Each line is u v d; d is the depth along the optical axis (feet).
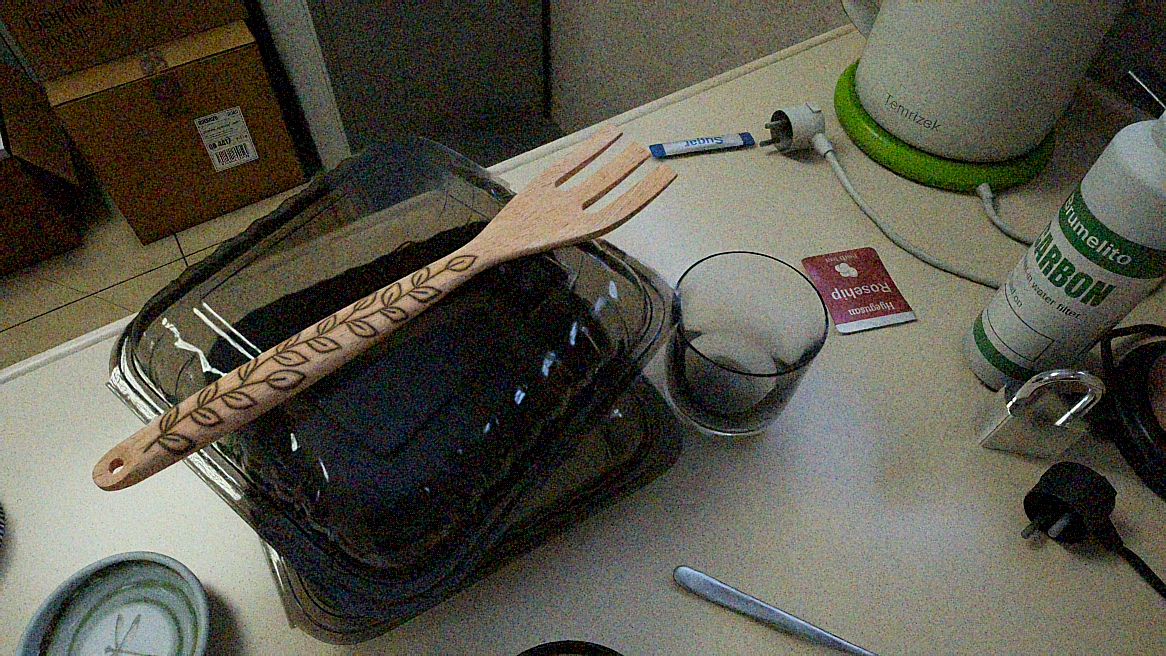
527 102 5.096
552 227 1.202
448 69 4.534
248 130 5.405
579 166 1.298
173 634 1.208
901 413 1.515
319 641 1.234
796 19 2.931
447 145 4.104
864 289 1.693
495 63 4.702
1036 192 1.922
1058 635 1.252
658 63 3.893
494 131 4.172
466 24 4.375
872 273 1.725
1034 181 1.948
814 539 1.353
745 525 1.368
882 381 1.562
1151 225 1.111
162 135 5.064
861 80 1.985
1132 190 1.106
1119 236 1.154
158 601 1.238
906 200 1.894
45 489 1.386
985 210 1.844
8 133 4.971
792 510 1.386
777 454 1.456
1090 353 1.612
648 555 1.332
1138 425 1.416
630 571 1.314
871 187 1.921
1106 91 2.009
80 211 5.810
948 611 1.276
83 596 1.224
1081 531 1.330
